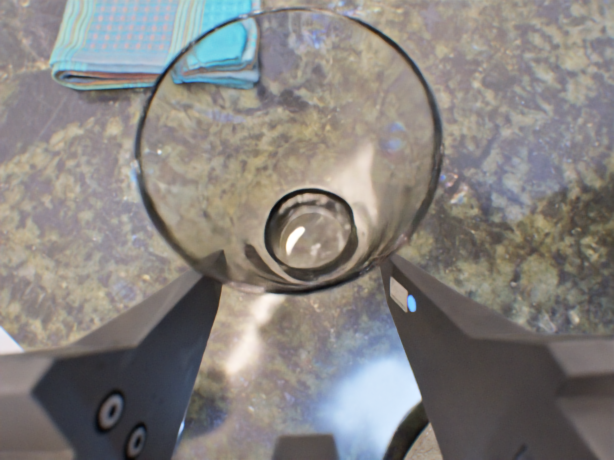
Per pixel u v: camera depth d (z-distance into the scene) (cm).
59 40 25.7
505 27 26.0
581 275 22.3
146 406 7.6
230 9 26.1
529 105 24.7
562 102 24.6
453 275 22.7
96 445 6.0
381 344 22.1
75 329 23.3
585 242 22.7
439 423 9.0
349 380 21.8
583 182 23.5
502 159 24.1
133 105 26.4
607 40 25.4
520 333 7.4
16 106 26.9
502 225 23.2
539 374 5.4
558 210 23.2
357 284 22.9
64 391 5.2
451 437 8.4
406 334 10.6
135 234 24.4
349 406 21.5
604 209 23.0
